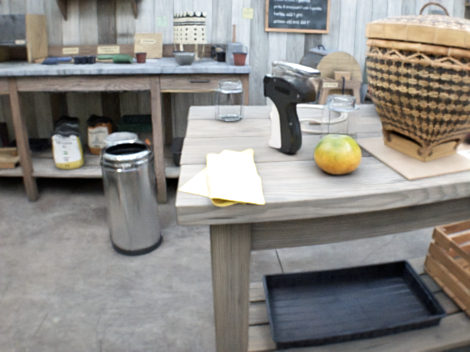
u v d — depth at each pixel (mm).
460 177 523
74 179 2177
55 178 2162
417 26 495
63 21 2171
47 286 1188
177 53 1888
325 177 534
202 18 1951
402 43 521
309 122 833
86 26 2209
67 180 2151
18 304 1084
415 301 939
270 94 645
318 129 795
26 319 1026
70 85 1713
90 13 2193
